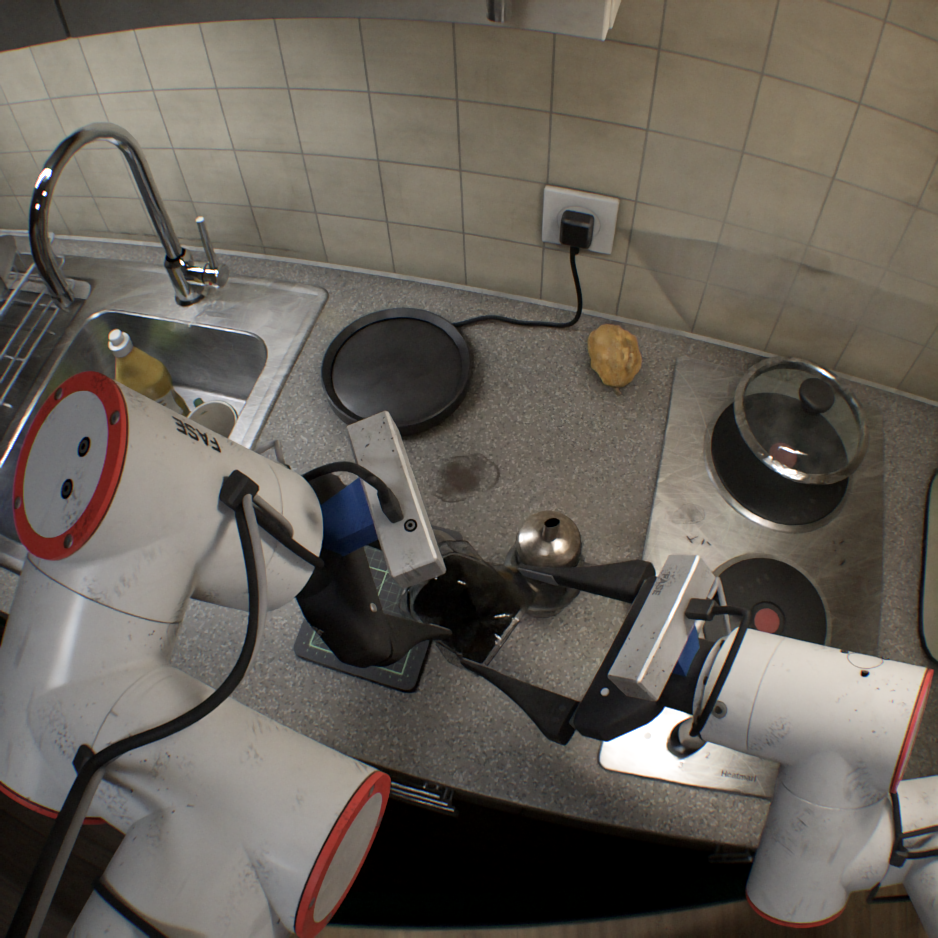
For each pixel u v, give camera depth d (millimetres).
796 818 385
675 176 722
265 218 946
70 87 779
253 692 716
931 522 759
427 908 1240
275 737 263
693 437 846
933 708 675
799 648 414
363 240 941
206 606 763
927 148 571
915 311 756
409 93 717
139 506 261
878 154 604
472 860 1419
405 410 860
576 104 679
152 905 204
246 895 219
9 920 1275
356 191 866
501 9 283
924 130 556
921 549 771
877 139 589
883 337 812
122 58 728
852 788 364
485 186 810
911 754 653
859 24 492
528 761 680
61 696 252
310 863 224
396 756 684
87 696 253
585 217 784
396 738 693
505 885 1389
